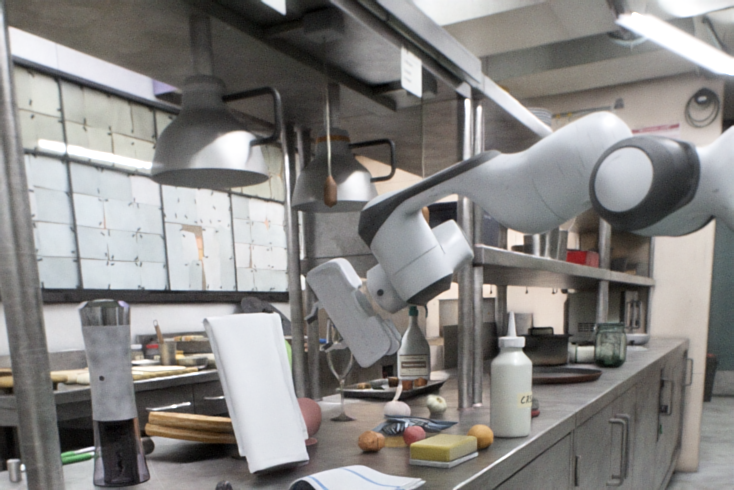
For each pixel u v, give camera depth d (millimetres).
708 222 915
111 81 3404
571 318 4096
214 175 1158
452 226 1191
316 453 1197
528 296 4889
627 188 808
